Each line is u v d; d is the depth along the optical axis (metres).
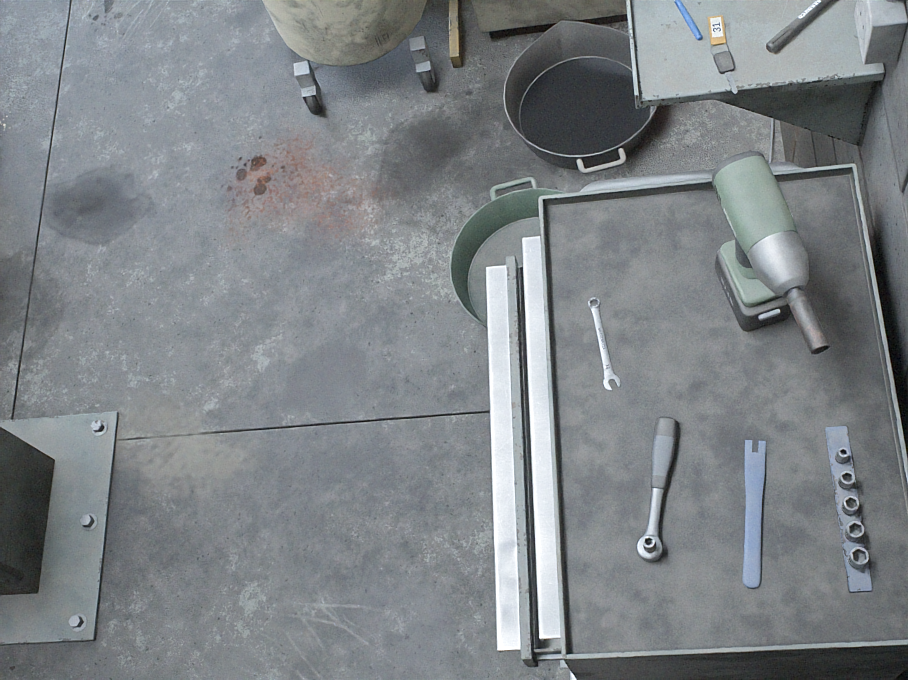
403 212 2.911
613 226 1.749
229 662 2.547
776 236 1.427
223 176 3.049
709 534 1.548
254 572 2.616
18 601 2.677
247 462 2.723
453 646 2.475
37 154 3.186
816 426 1.579
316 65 3.136
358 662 2.498
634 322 1.684
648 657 1.496
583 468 1.613
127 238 3.027
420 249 2.861
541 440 1.679
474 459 2.628
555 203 1.778
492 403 1.807
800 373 1.611
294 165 3.022
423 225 2.886
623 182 1.852
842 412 1.580
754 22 1.701
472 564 2.536
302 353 2.808
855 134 1.841
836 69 1.647
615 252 1.732
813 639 1.475
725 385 1.623
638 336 1.674
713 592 1.518
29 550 2.652
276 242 2.942
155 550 2.679
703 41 1.704
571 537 1.579
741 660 1.534
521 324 1.861
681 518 1.563
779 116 1.792
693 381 1.634
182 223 3.015
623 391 1.646
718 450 1.590
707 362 1.641
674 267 1.706
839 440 1.562
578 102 2.938
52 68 3.296
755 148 2.807
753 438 1.588
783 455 1.571
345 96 3.079
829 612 1.484
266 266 2.920
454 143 2.963
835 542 1.516
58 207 3.104
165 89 3.195
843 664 1.586
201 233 2.992
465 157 2.941
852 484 1.537
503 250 2.813
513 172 2.899
